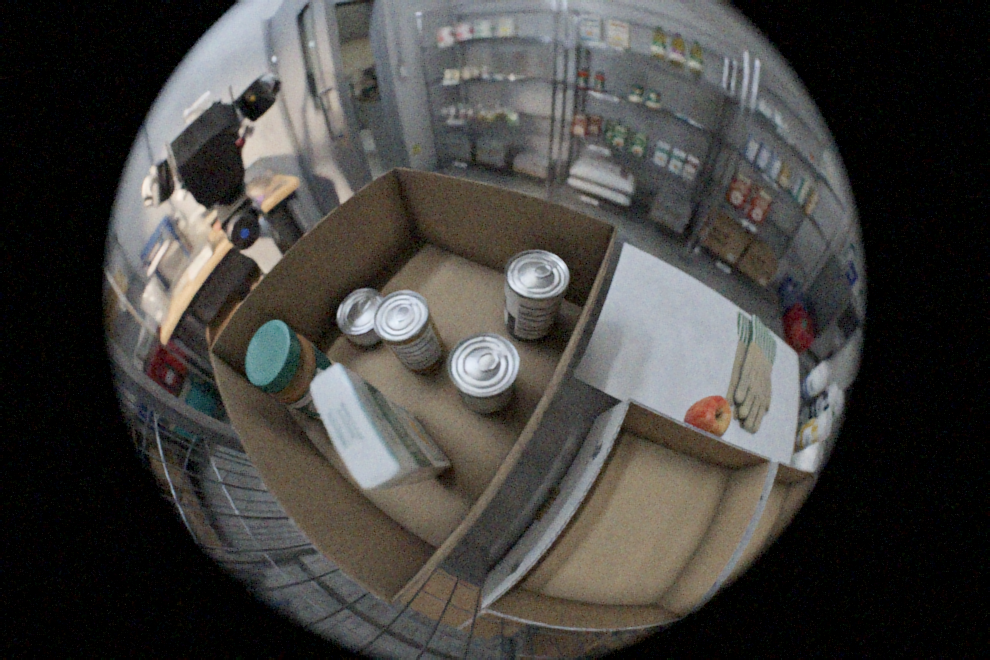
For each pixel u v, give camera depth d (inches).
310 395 9.36
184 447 21.10
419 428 10.27
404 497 9.26
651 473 8.83
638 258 17.98
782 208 36.08
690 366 12.25
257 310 9.86
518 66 66.52
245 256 47.49
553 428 11.43
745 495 4.13
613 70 50.51
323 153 42.07
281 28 14.52
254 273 45.21
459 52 70.16
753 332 11.71
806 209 19.67
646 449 9.75
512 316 12.71
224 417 37.65
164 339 16.07
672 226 62.27
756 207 36.15
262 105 15.54
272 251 29.34
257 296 9.67
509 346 10.00
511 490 9.62
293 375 8.41
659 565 4.59
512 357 9.70
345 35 106.67
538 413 5.99
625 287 16.36
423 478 7.39
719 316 14.06
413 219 18.37
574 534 7.56
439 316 15.68
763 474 3.82
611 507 8.17
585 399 12.18
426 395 12.71
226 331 8.08
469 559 7.17
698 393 11.07
